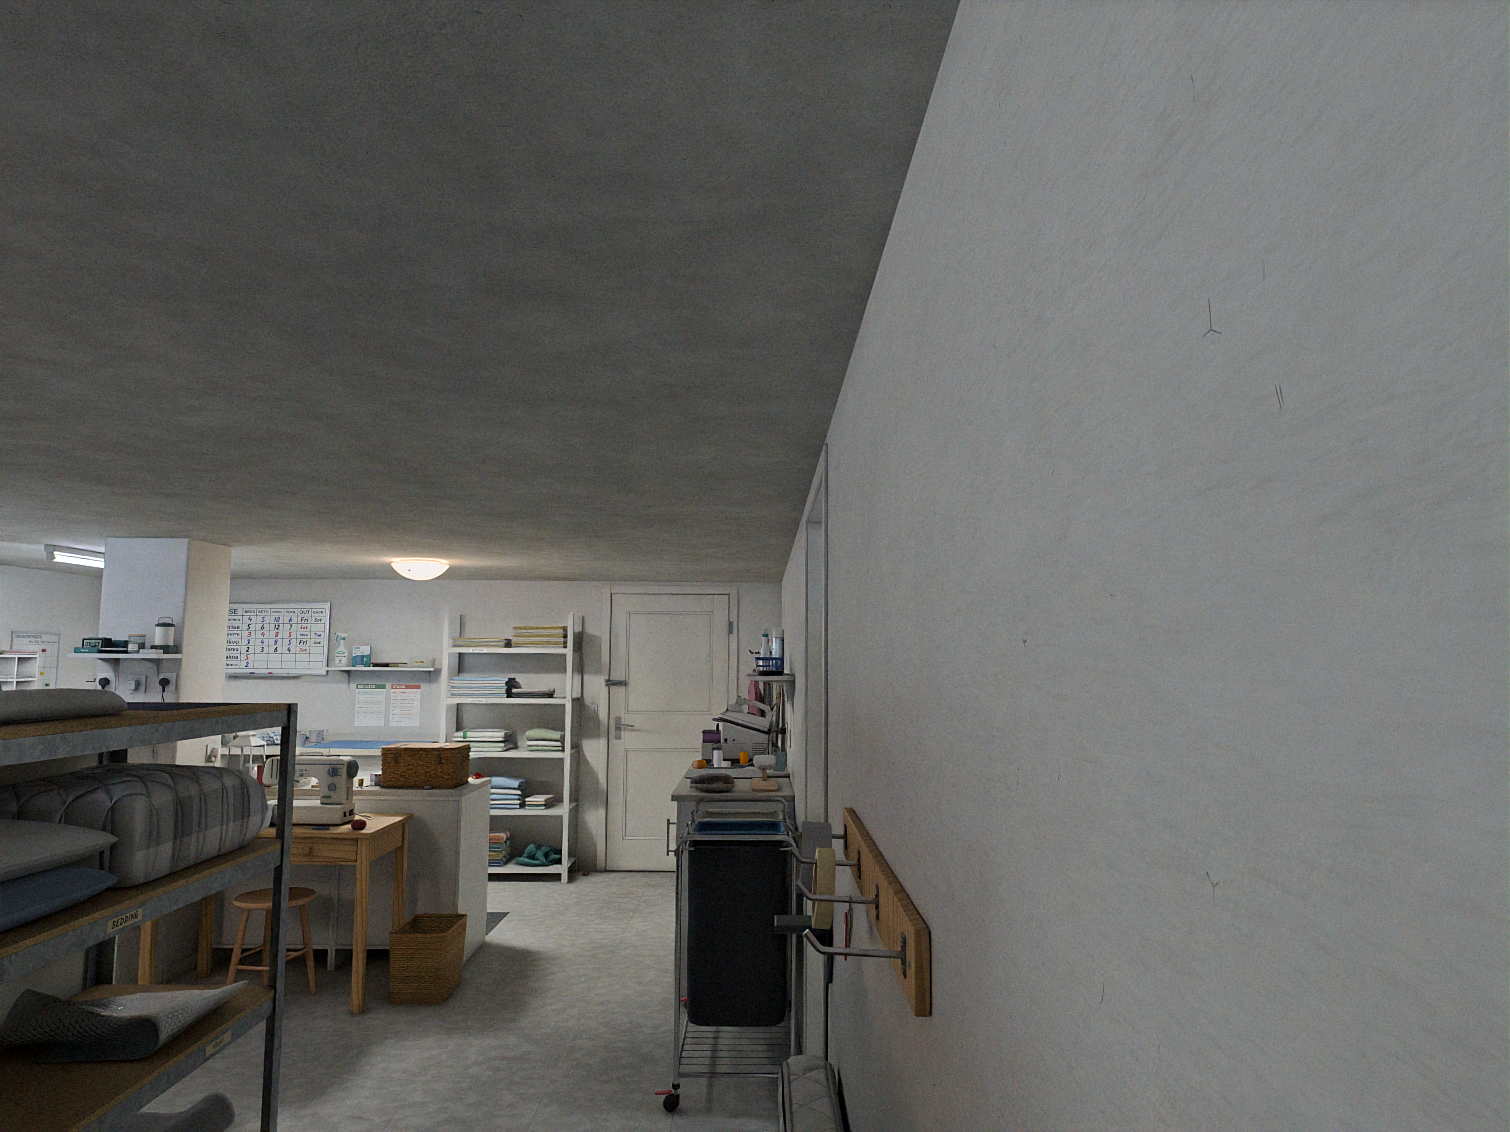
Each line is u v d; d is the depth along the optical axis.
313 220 1.292
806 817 3.371
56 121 1.057
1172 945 0.404
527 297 1.563
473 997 4.461
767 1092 3.505
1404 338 0.262
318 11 0.873
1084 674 0.516
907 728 1.124
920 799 1.031
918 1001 0.955
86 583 7.130
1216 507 0.368
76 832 1.492
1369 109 0.277
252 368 1.960
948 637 0.886
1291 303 0.317
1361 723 0.279
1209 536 0.374
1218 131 0.369
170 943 4.647
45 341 1.800
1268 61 0.333
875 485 1.452
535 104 1.018
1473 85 0.237
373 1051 3.843
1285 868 0.318
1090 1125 0.502
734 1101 3.431
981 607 0.755
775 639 5.303
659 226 1.303
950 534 0.880
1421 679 0.254
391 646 7.259
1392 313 0.267
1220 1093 0.362
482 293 1.547
